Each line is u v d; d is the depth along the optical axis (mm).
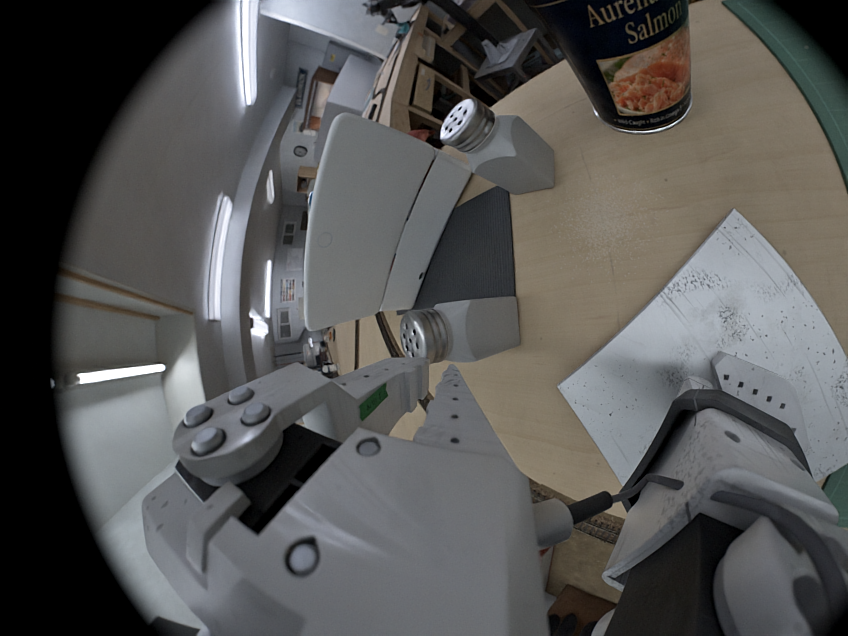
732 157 51
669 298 100
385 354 453
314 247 141
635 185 107
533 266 180
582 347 160
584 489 166
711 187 69
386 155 129
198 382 453
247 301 1359
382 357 472
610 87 59
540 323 184
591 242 142
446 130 98
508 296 199
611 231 129
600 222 133
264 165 1045
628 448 126
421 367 86
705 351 87
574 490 173
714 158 60
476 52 835
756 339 62
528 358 197
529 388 200
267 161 1081
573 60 52
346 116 78
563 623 111
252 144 800
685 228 91
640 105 63
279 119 912
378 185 148
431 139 1030
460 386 73
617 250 130
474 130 92
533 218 172
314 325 195
